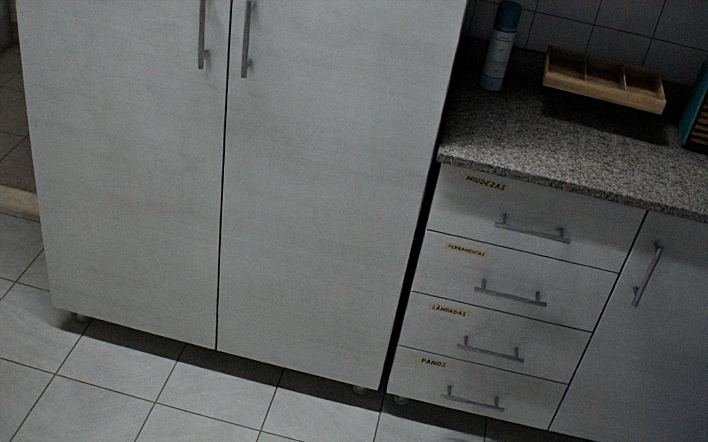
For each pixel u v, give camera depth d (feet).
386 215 5.705
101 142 5.864
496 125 5.670
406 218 5.683
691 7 5.891
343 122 5.337
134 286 6.680
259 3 4.963
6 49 11.867
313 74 5.176
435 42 4.872
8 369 6.805
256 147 5.601
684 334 5.761
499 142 5.466
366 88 5.155
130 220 6.254
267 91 5.321
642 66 6.252
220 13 5.058
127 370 7.010
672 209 5.110
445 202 5.535
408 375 6.603
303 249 6.049
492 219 5.534
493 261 5.741
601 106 6.200
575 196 5.287
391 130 5.296
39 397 6.609
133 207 6.168
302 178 5.672
